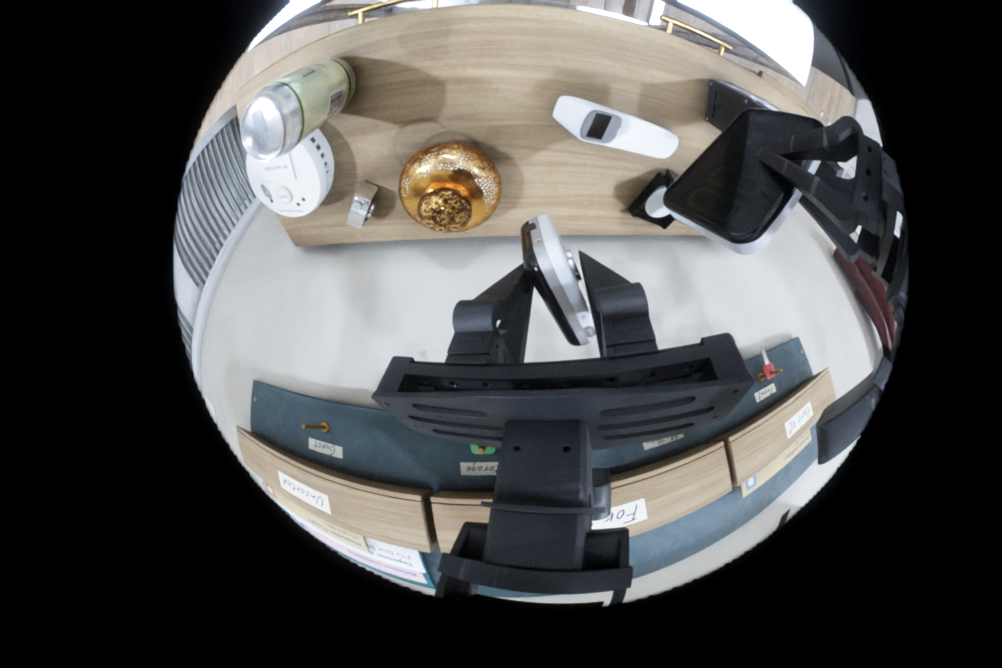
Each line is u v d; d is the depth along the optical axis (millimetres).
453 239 397
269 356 218
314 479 111
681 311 346
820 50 243
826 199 63
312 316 276
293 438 154
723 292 376
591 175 316
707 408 79
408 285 333
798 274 431
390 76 186
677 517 129
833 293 404
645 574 93
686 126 266
